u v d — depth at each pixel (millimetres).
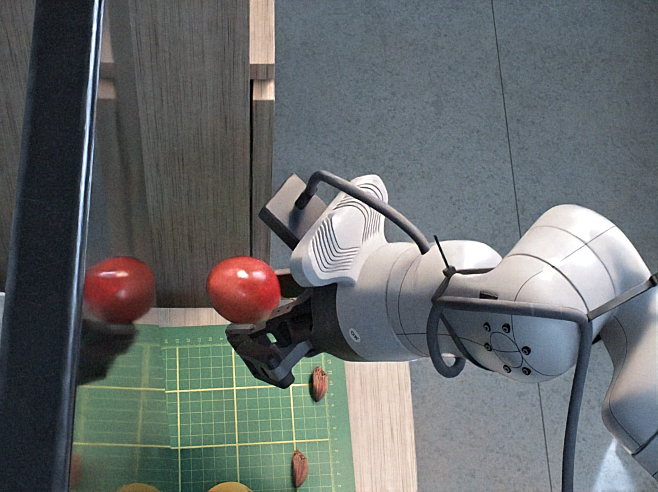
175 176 1157
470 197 1966
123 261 558
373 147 2002
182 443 1169
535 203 1967
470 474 1744
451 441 1767
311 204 949
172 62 1046
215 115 1097
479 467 1750
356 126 2021
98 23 471
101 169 473
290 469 1162
